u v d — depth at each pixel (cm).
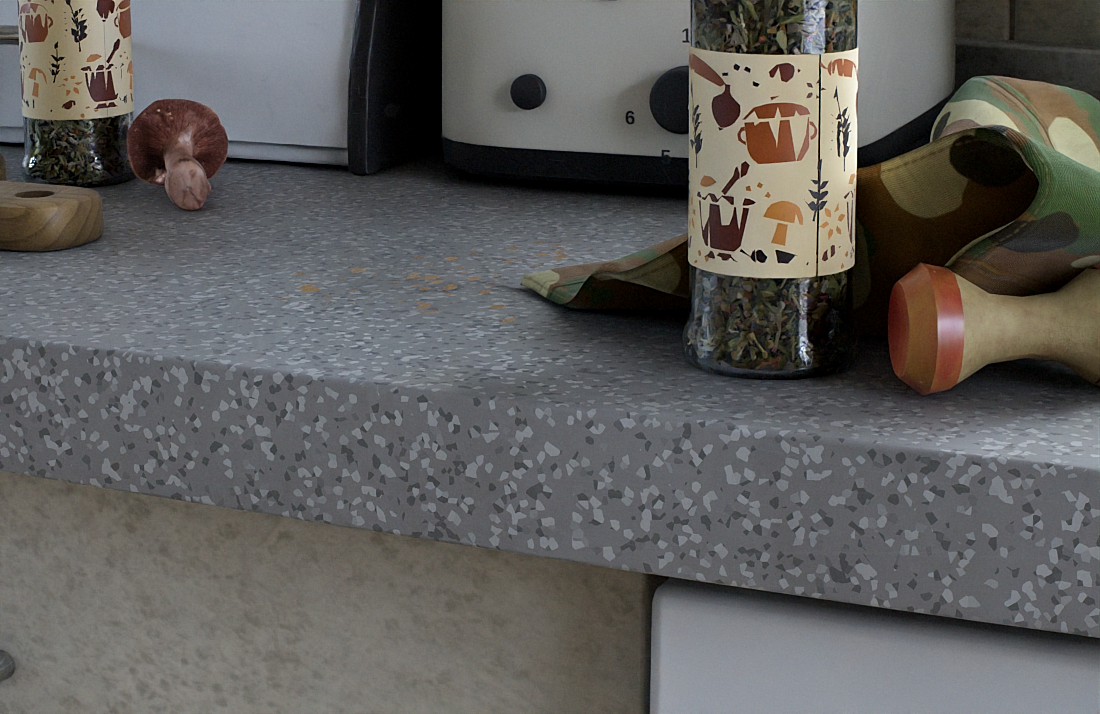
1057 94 70.6
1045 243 56.4
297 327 65.4
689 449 55.3
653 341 63.0
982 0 109.2
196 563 68.3
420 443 58.9
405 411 59.0
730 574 55.4
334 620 66.3
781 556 54.7
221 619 68.3
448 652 64.6
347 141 90.2
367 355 62.1
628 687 62.1
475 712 64.6
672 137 82.4
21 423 65.3
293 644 67.2
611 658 62.1
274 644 67.5
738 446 54.6
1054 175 54.9
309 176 90.0
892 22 86.7
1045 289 58.2
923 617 56.4
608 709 62.5
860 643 56.6
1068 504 50.9
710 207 58.6
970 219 58.3
